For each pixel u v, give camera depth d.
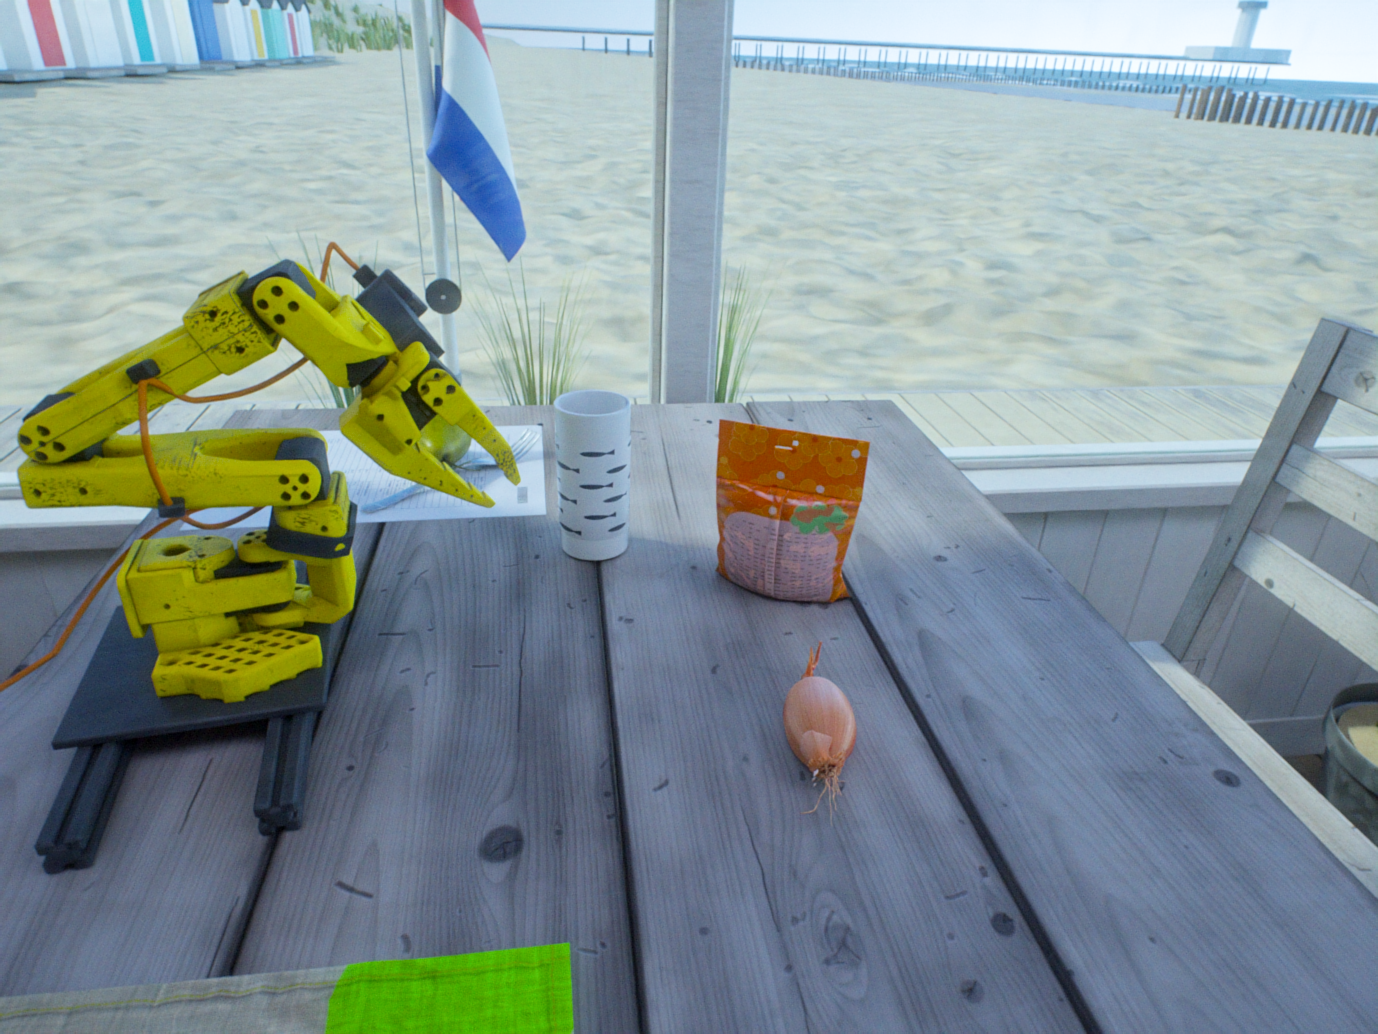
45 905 0.414
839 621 0.650
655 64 1.006
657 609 0.654
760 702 0.565
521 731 0.531
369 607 0.641
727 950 0.408
